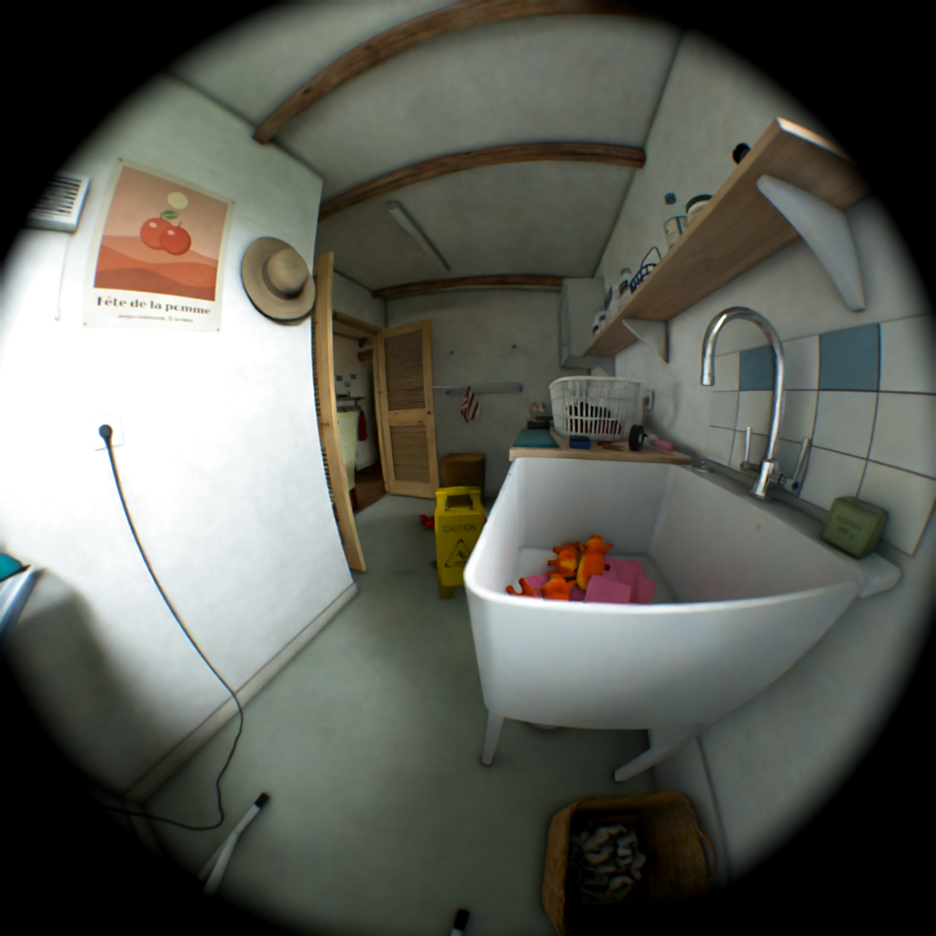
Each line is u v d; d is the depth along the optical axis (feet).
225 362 1.715
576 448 2.194
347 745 1.416
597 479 1.993
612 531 2.027
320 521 3.242
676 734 0.662
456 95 0.848
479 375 7.521
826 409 0.399
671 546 1.586
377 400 8.499
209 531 1.659
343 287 5.685
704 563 1.118
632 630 0.452
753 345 0.875
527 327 6.586
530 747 1.452
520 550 2.337
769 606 0.286
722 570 0.928
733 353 1.081
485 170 2.060
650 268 2.047
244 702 1.490
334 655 2.579
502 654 0.633
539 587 1.756
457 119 1.189
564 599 1.354
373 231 3.655
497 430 7.833
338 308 5.710
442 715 1.890
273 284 1.865
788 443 0.680
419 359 8.030
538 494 2.211
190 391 1.413
